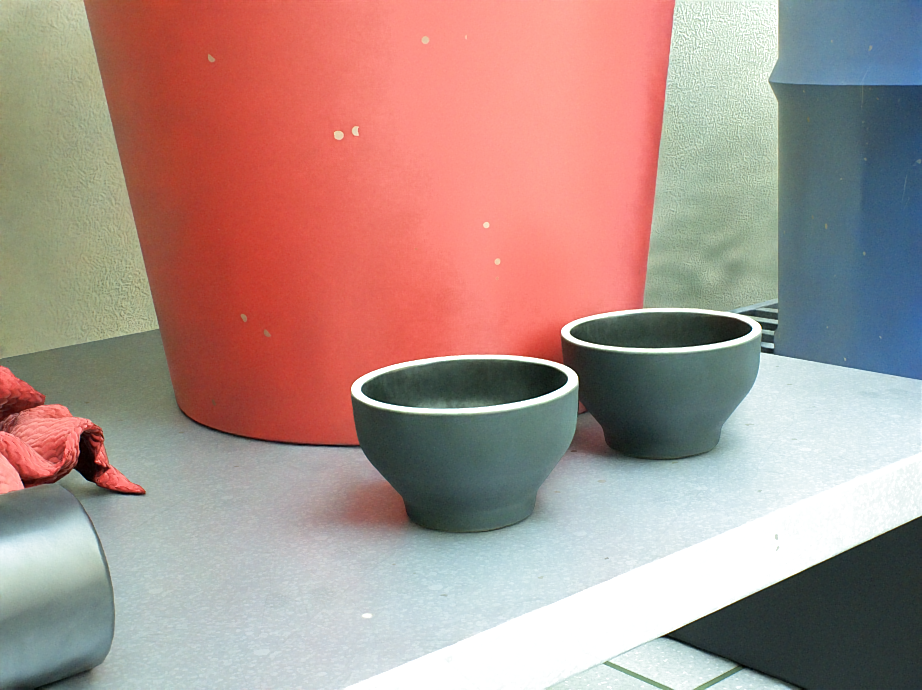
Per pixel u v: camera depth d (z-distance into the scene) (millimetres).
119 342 768
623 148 551
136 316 848
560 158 526
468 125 504
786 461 500
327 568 420
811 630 781
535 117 514
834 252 854
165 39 514
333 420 541
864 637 753
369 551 432
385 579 409
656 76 567
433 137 503
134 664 360
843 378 613
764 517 445
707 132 1174
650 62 557
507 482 431
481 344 534
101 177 820
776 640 803
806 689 794
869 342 837
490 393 488
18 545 329
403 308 523
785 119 906
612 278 567
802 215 886
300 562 426
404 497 449
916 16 772
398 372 479
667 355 483
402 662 353
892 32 787
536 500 472
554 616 384
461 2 489
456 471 423
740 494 467
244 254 529
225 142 515
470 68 498
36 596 327
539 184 524
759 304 1159
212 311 549
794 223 900
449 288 523
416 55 492
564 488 483
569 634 389
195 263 546
